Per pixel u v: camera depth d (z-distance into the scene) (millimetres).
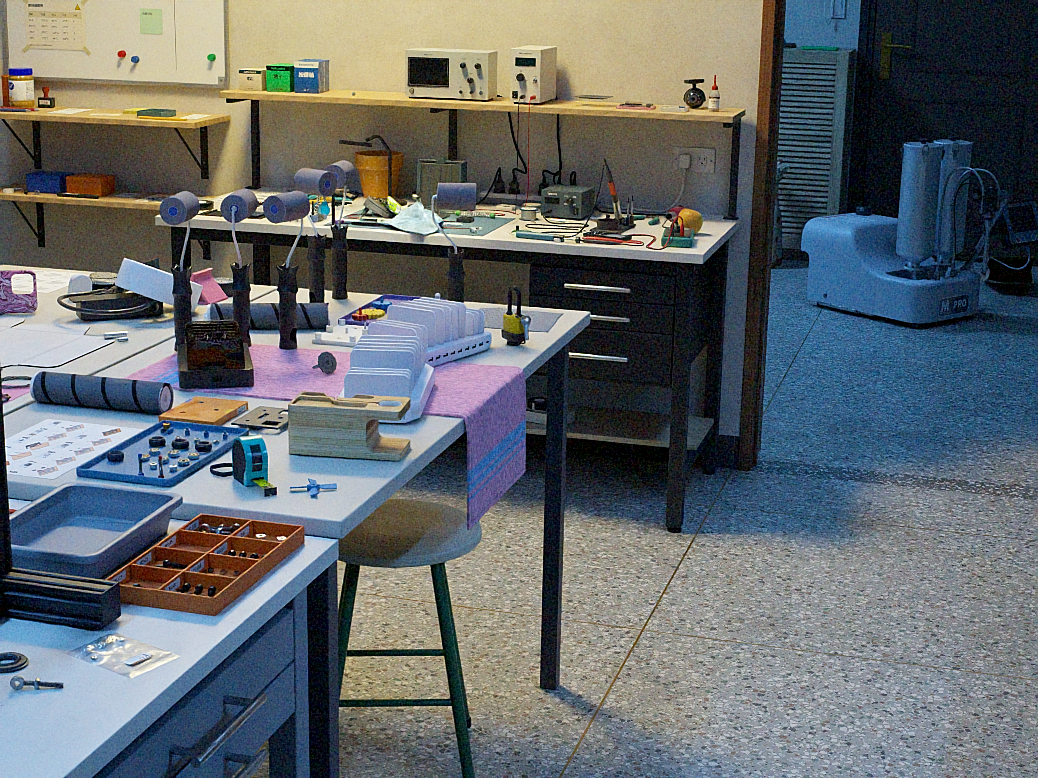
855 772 3145
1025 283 7456
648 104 4584
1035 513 4605
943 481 4865
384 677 3511
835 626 3818
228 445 2386
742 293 4811
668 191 4800
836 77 7881
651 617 3850
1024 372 6130
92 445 2395
